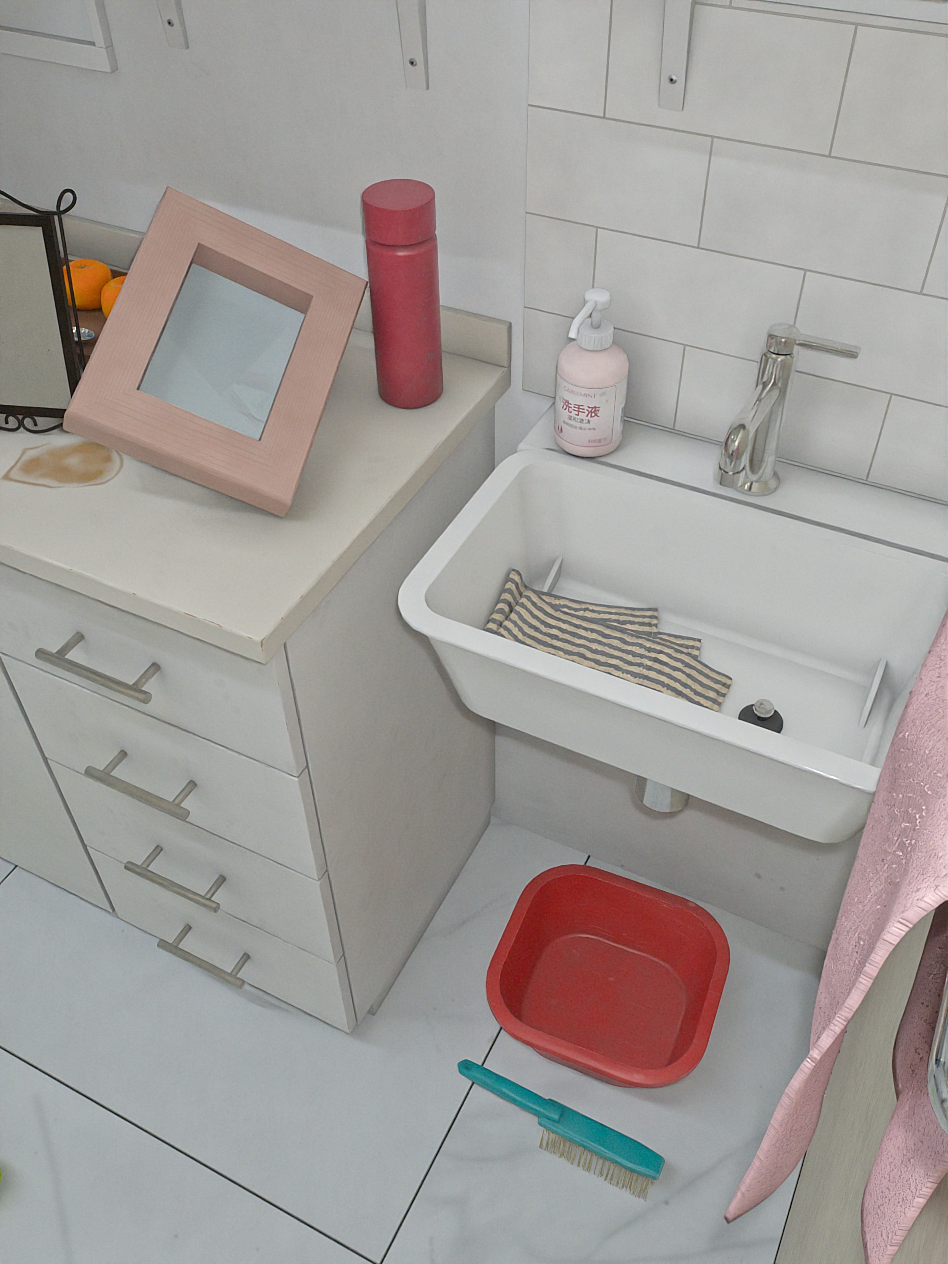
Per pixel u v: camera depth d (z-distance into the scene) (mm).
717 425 1132
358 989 1460
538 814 1747
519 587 1138
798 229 966
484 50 999
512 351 1197
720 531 1082
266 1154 1439
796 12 860
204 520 1020
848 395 1045
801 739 1033
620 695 901
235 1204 1396
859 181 918
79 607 1081
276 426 1000
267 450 991
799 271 990
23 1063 1528
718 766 932
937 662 532
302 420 1012
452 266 1163
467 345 1204
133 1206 1396
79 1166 1431
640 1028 1550
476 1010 1576
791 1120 554
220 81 1148
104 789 1341
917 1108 494
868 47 853
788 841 1510
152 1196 1404
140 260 991
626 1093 1490
